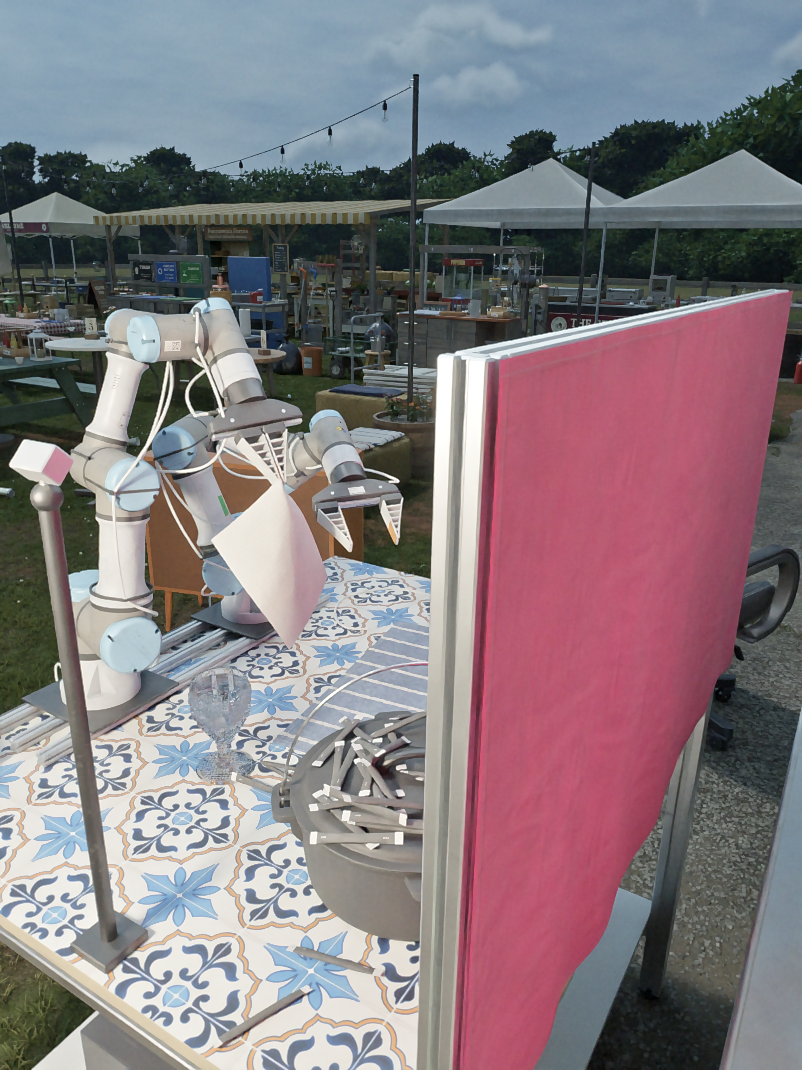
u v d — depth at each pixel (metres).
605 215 11.807
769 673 3.293
